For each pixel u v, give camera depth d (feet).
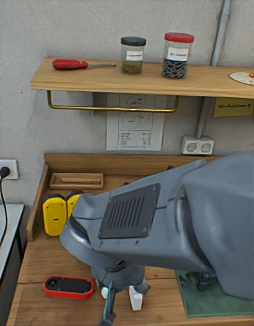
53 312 2.239
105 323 1.403
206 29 3.066
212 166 0.582
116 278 1.473
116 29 2.988
